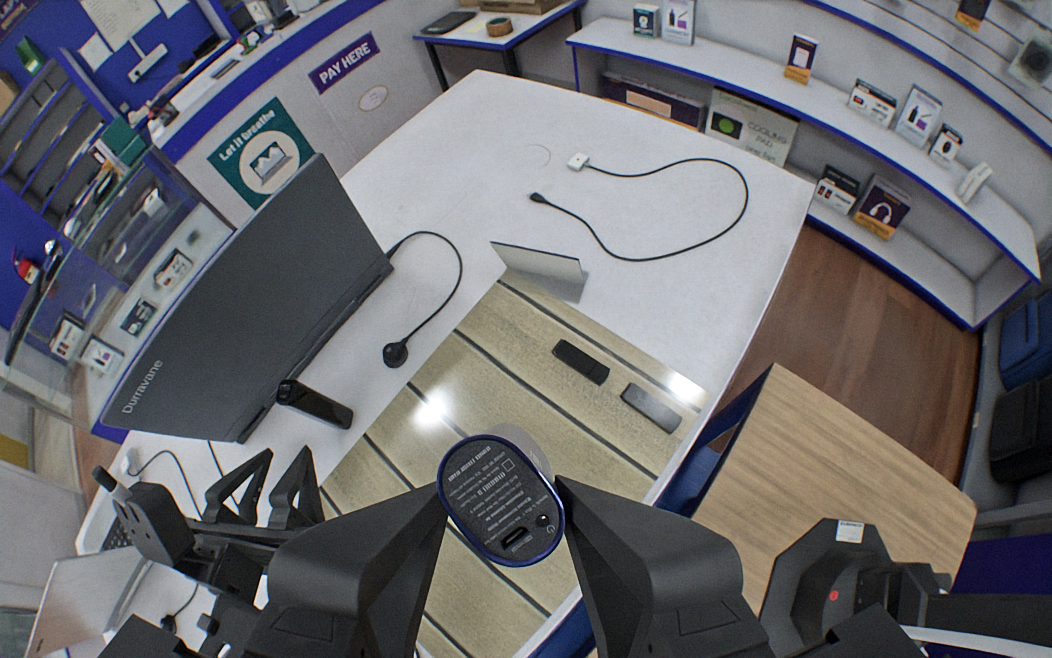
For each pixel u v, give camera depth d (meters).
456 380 0.423
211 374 0.332
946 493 0.303
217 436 0.387
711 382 0.363
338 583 0.056
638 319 0.412
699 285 0.415
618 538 0.074
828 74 0.938
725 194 0.465
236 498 0.408
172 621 0.325
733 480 0.417
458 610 0.311
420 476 0.381
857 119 0.865
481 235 0.514
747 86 1.009
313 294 0.408
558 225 0.495
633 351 0.396
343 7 1.172
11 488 0.841
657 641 0.052
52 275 0.786
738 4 0.982
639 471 0.340
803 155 1.260
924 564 0.268
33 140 1.151
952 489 0.300
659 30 1.263
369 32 1.325
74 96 1.294
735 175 0.477
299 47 1.149
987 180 0.582
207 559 0.181
